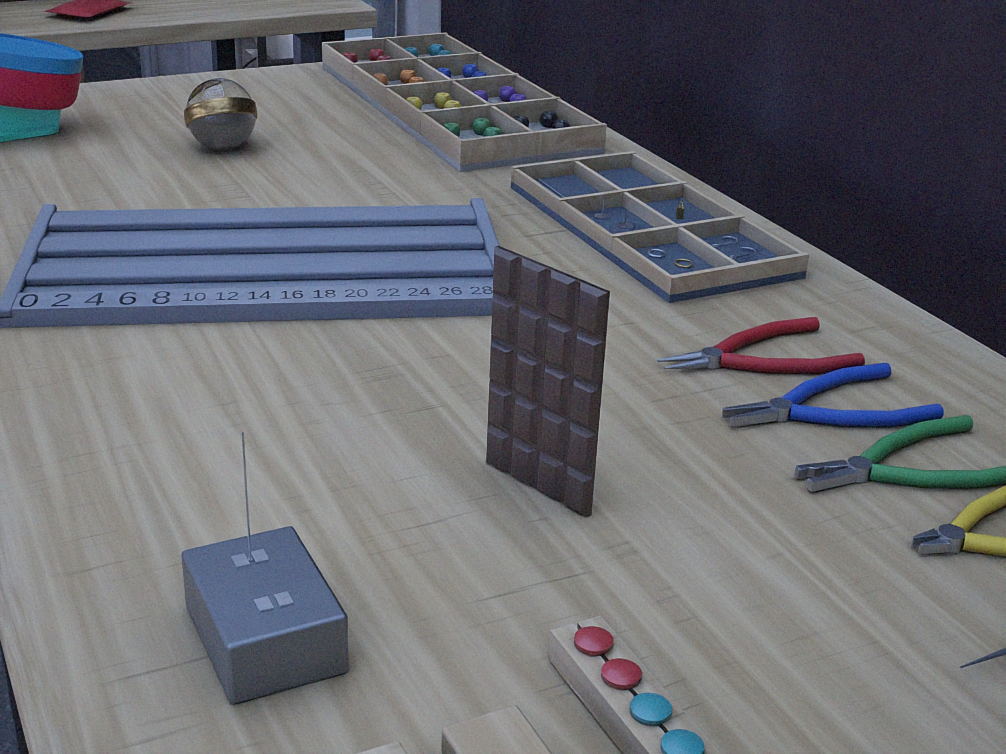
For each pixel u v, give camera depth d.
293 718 0.523
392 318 0.844
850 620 0.591
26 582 0.592
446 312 0.848
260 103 1.238
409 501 0.661
